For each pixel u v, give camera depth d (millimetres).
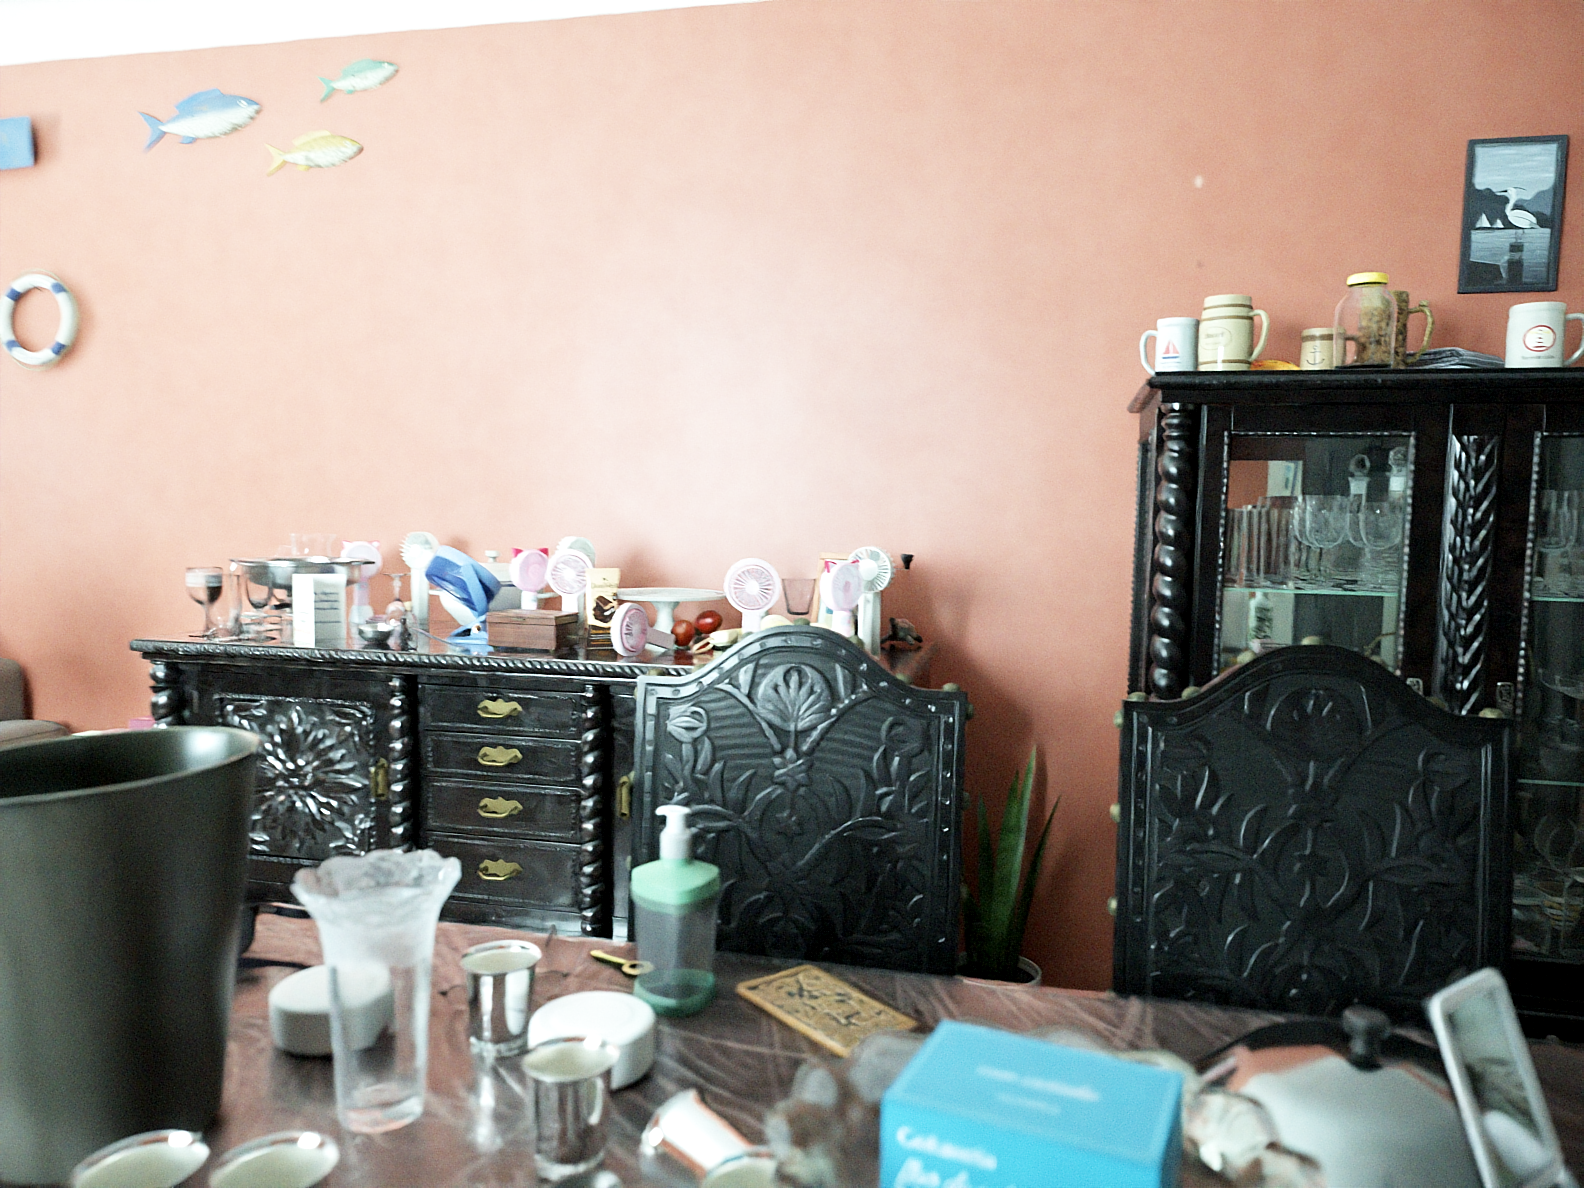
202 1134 895
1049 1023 1116
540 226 2984
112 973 814
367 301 3112
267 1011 1113
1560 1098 988
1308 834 1321
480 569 2540
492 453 3064
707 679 1483
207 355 3238
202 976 879
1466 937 1290
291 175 3134
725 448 2918
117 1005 820
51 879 780
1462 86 2483
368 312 3114
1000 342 2744
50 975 791
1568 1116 958
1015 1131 592
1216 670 2206
